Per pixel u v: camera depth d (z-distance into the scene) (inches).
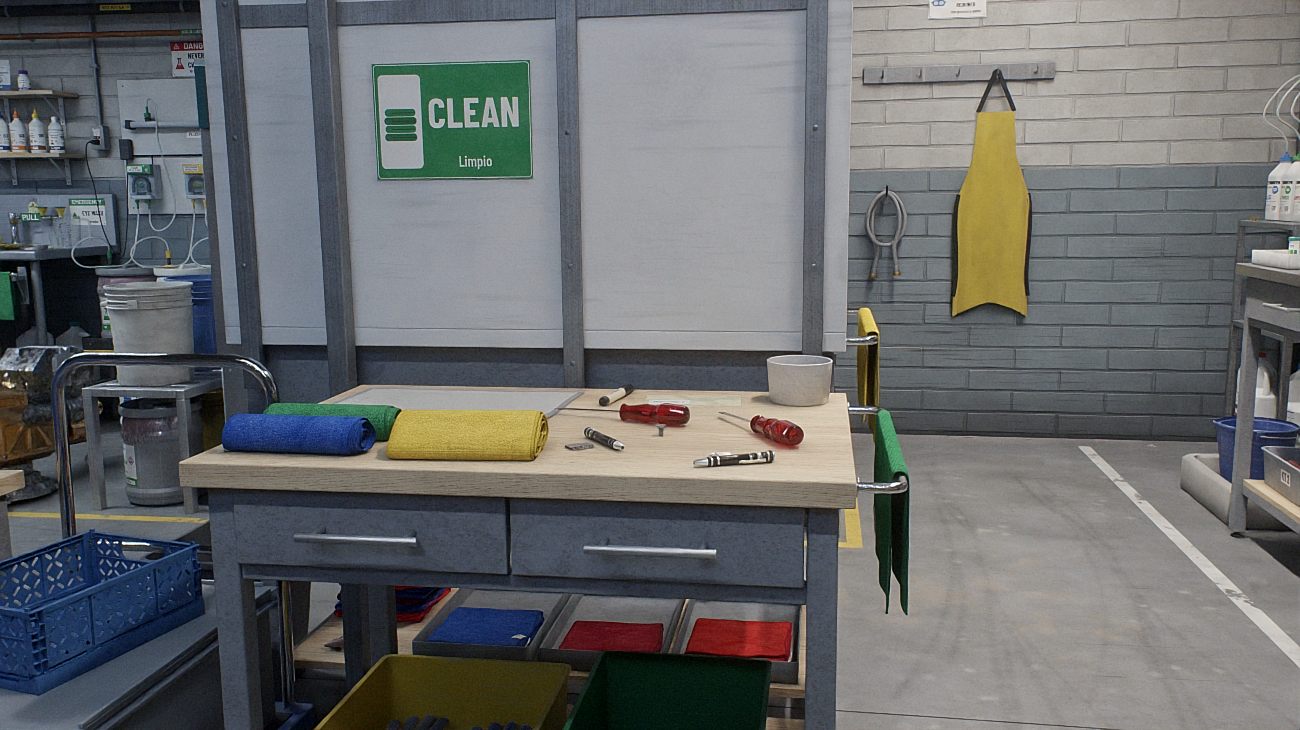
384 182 80.41
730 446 60.09
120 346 157.77
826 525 54.27
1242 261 181.97
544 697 76.16
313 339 83.23
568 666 75.48
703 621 91.71
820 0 72.98
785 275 76.94
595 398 74.42
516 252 79.70
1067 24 187.95
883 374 202.04
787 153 75.60
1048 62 188.79
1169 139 188.24
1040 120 191.02
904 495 57.35
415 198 80.24
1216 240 189.64
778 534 54.31
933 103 193.19
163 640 71.65
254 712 61.68
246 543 58.97
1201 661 105.81
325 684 102.51
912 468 178.69
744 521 54.48
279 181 81.65
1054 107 190.25
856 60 194.04
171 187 215.78
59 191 221.83
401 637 93.46
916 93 193.34
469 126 78.62
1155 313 193.02
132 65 215.21
